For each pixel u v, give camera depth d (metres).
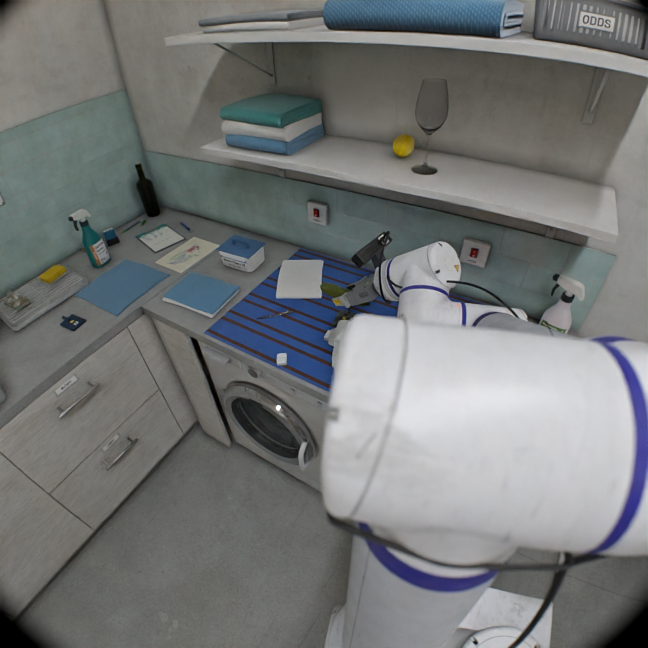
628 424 0.157
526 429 0.163
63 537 1.377
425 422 0.170
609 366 0.176
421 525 0.183
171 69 1.470
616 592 1.321
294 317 1.327
